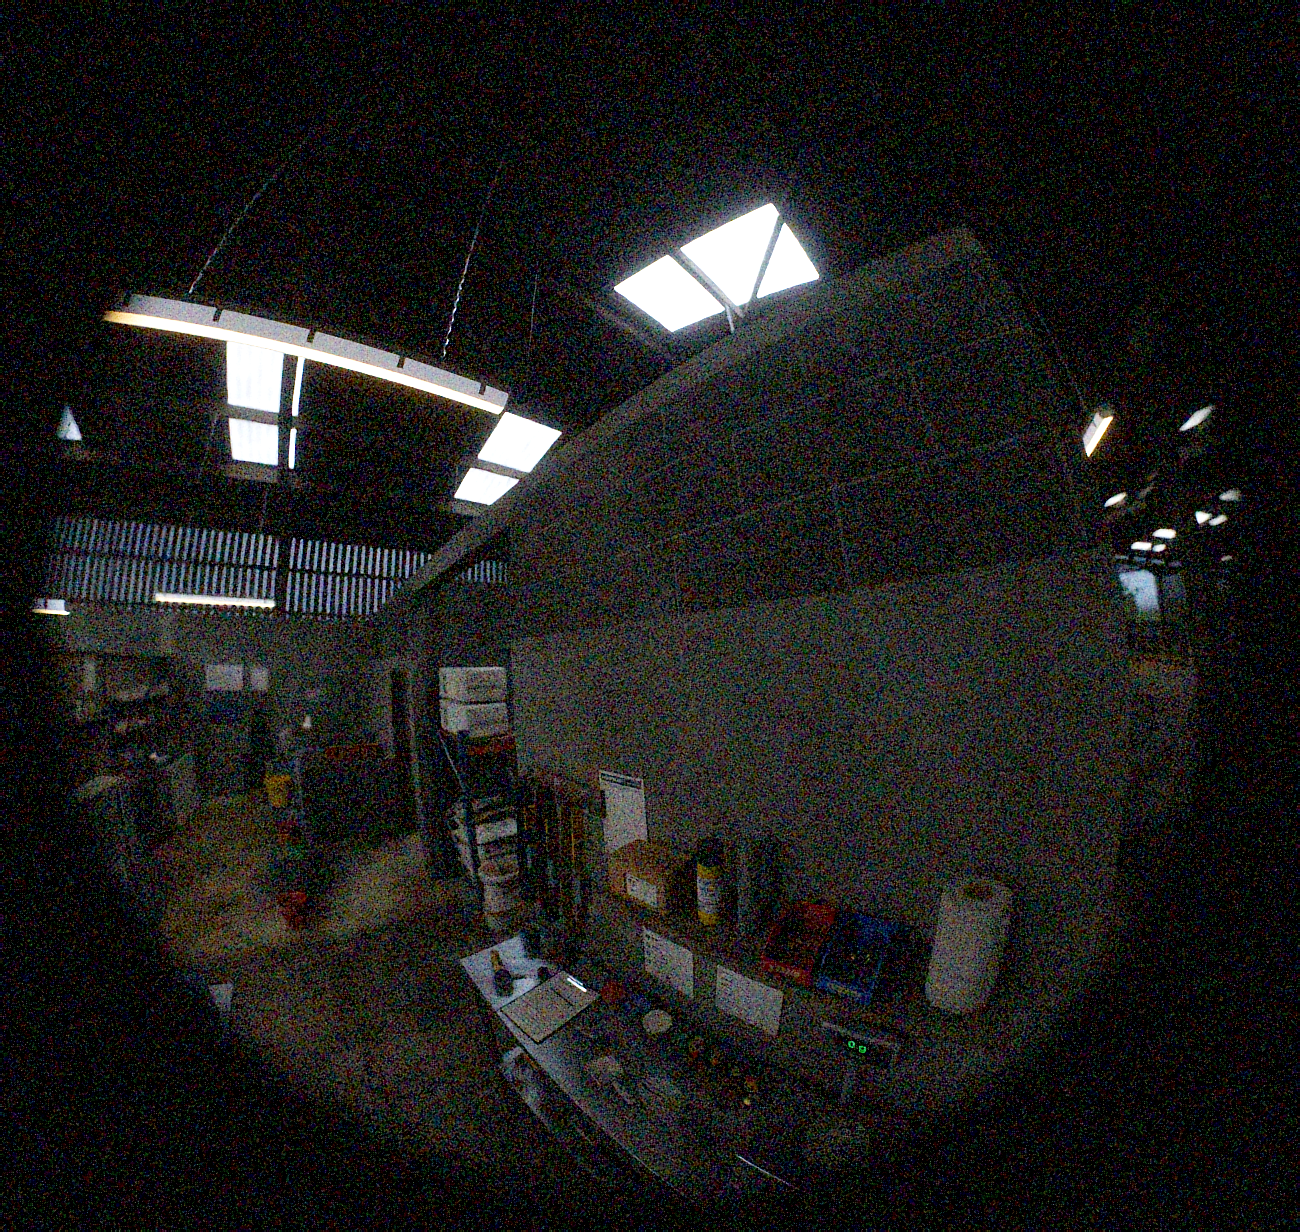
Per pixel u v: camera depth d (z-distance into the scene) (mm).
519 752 1621
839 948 561
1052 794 406
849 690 696
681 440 1040
